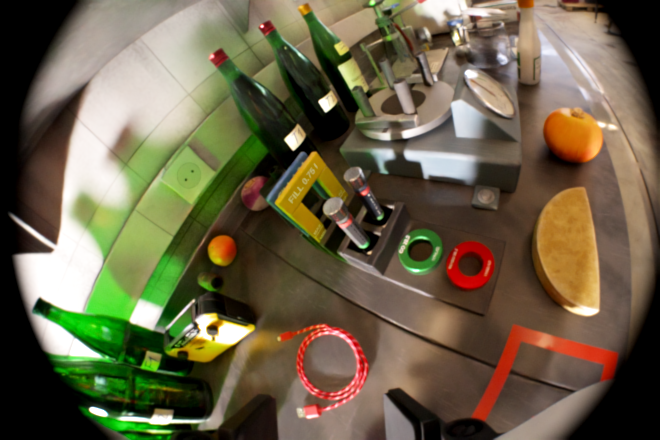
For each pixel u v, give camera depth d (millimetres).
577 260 109
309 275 297
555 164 190
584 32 1255
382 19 407
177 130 344
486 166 206
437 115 250
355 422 143
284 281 310
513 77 323
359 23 599
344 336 211
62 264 176
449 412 115
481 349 139
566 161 180
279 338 246
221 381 235
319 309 254
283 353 233
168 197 319
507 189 209
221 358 265
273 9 416
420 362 161
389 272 230
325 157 466
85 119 191
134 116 267
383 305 220
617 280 85
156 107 297
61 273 173
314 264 304
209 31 325
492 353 131
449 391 129
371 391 161
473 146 218
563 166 181
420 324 186
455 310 177
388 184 327
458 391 125
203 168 358
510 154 184
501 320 145
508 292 156
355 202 286
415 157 268
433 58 528
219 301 242
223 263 378
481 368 128
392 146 290
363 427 136
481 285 157
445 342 162
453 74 437
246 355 252
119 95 232
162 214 313
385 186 328
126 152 270
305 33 513
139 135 284
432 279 200
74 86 145
